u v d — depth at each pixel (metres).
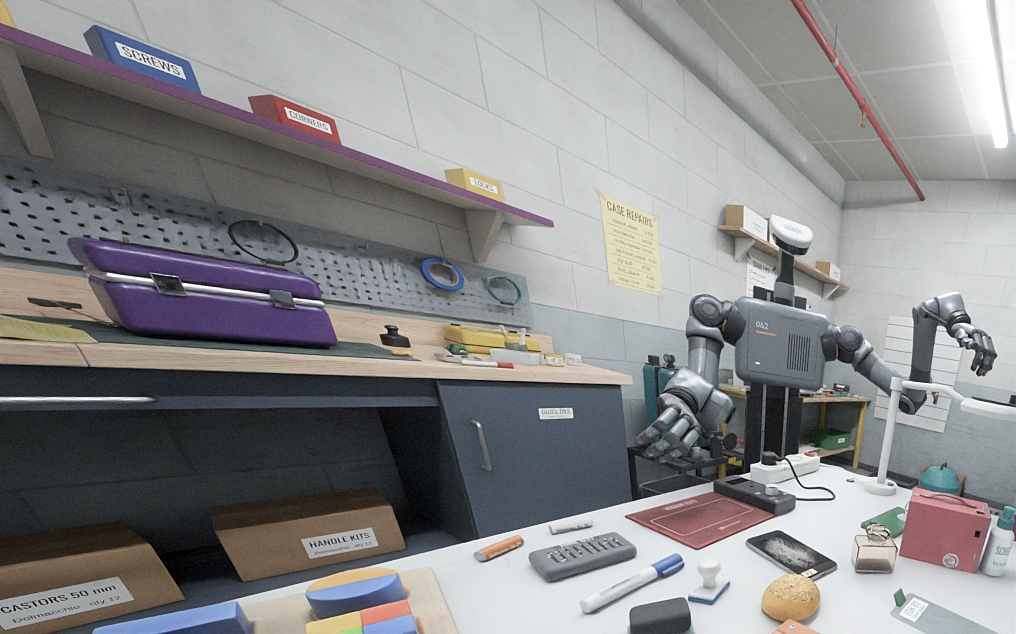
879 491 0.924
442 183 1.211
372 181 1.252
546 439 1.420
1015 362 3.231
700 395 0.719
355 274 1.265
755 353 1.126
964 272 3.204
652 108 1.904
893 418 0.891
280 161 1.106
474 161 1.435
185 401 0.816
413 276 1.384
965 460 3.652
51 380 0.702
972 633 0.478
